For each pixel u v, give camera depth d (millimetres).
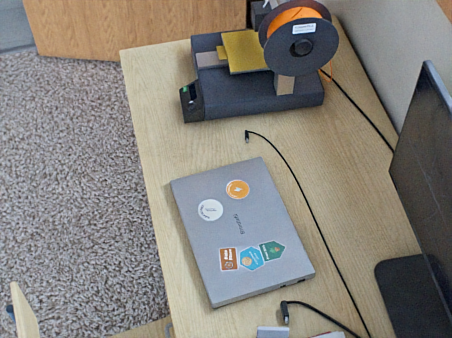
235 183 1463
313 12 1330
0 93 2698
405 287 1315
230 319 1291
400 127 1581
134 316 2091
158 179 1502
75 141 2536
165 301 2121
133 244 2253
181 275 1351
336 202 1457
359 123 1598
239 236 1379
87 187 2402
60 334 2056
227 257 1348
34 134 2560
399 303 1294
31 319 1304
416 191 1241
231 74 1618
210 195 1444
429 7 1328
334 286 1332
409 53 1457
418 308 1287
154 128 1596
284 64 1370
